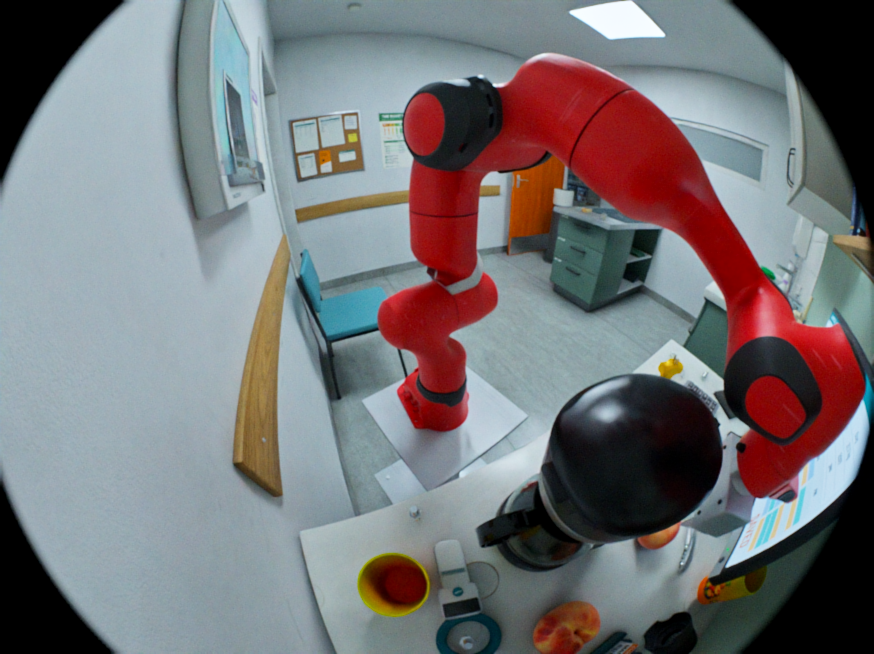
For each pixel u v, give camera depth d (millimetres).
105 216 104
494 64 1917
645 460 148
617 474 147
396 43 1525
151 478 120
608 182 157
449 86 174
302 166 1961
